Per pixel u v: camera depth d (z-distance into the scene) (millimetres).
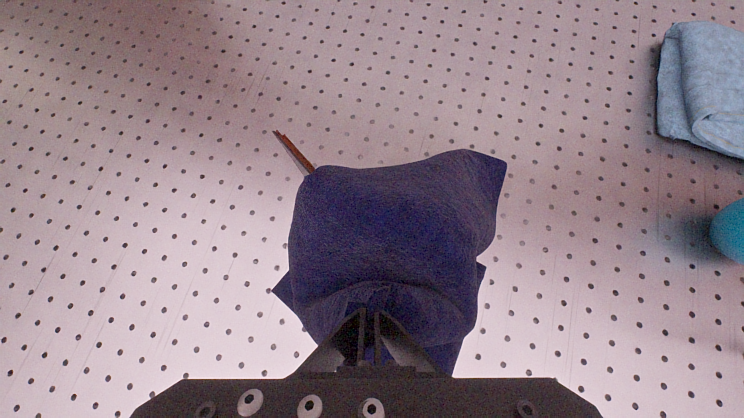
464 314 195
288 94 357
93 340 287
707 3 380
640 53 361
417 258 193
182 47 380
